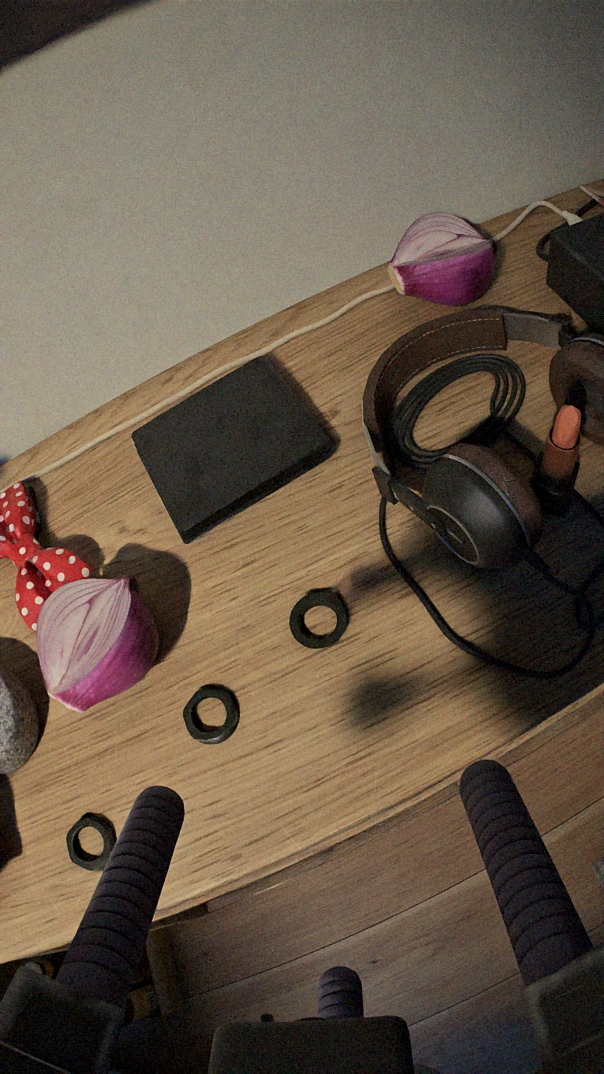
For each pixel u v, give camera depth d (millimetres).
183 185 373
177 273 429
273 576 394
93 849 342
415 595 370
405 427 417
